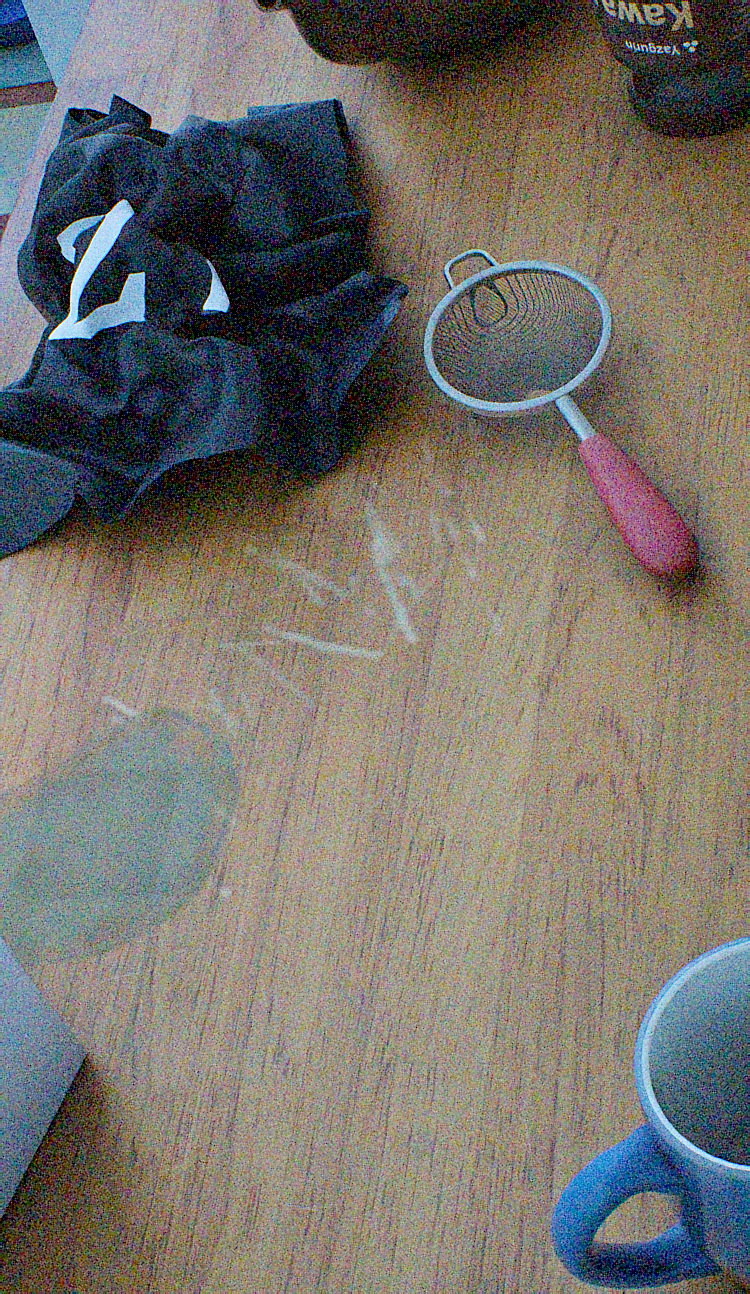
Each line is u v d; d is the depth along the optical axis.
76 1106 0.764
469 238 0.985
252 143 1.003
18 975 0.731
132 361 0.909
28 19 2.798
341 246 0.956
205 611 0.889
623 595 0.840
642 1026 0.618
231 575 0.898
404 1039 0.747
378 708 0.837
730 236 0.944
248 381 0.892
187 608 0.893
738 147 0.977
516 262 0.914
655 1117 0.599
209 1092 0.754
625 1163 0.604
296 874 0.800
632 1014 0.731
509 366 0.926
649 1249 0.648
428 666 0.843
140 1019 0.779
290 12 0.983
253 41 1.120
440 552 0.876
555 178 0.995
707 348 0.907
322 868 0.799
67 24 2.574
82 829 0.837
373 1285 0.696
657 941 0.745
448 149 1.027
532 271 0.914
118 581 0.912
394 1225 0.707
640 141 0.996
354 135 1.052
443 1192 0.709
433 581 0.868
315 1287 0.700
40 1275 0.727
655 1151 0.606
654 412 0.893
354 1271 0.700
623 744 0.798
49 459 0.918
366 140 1.047
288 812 0.818
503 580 0.859
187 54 1.128
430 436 0.917
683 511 0.857
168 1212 0.730
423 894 0.781
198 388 0.911
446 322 0.956
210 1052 0.764
